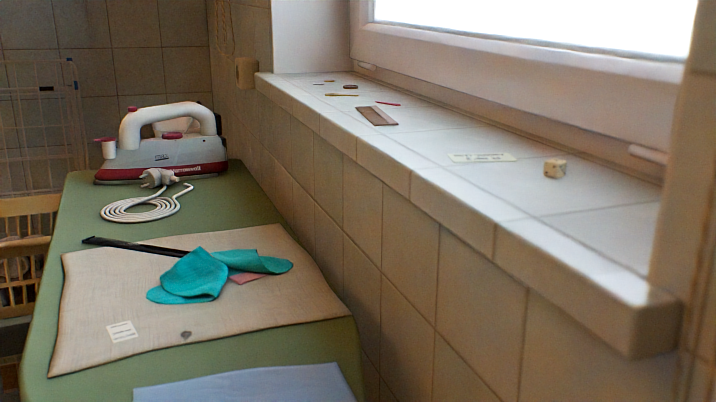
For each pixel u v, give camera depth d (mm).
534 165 628
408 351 758
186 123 1580
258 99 1455
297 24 1266
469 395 622
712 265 342
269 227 1013
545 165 589
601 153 657
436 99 990
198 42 2136
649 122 567
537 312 498
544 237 447
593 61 636
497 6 814
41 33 1972
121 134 1224
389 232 775
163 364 652
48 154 2080
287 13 1252
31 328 722
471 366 611
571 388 468
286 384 616
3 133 1957
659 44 579
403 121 830
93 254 909
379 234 809
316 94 1034
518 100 750
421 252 692
